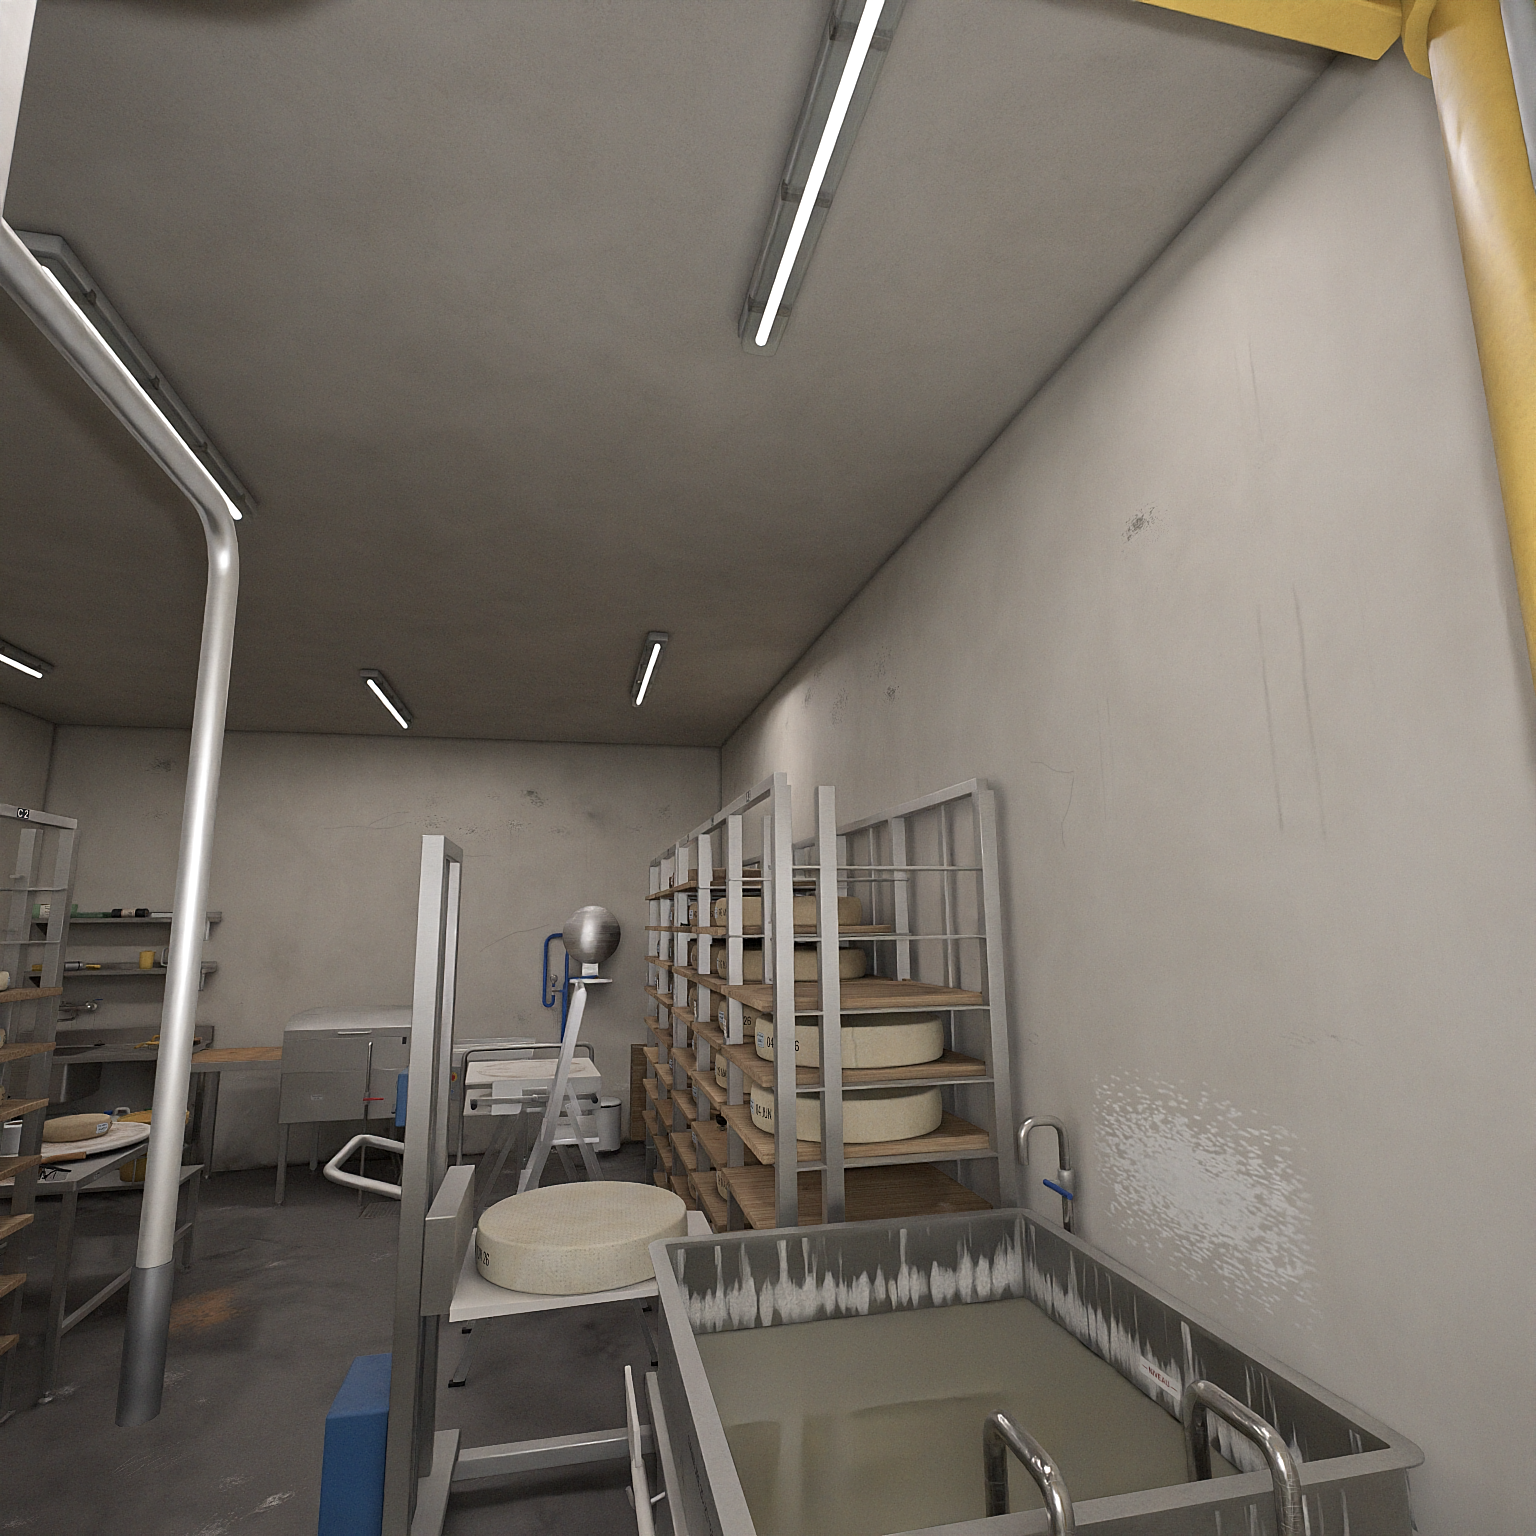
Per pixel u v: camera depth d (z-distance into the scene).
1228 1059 1.727
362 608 4.180
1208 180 1.801
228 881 6.548
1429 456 1.355
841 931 3.255
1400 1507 1.232
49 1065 3.300
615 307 2.155
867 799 3.846
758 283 2.017
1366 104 1.483
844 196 1.832
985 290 2.110
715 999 3.931
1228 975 1.733
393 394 2.499
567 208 1.856
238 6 1.442
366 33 1.488
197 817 0.811
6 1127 3.586
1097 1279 1.959
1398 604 1.398
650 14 1.461
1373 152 1.467
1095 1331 1.960
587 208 1.856
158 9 1.446
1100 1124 2.128
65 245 1.924
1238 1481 1.187
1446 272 1.337
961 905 2.906
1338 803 1.496
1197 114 1.653
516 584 3.904
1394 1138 1.379
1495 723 1.247
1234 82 1.591
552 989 6.854
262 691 5.633
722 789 7.451
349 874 6.740
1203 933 1.804
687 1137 4.207
